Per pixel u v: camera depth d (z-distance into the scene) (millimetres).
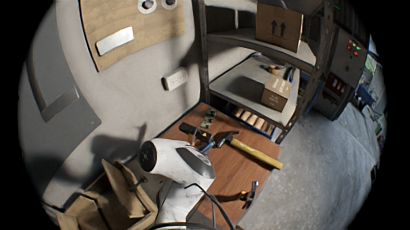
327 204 529
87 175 338
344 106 1155
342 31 428
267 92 557
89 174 349
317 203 635
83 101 246
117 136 449
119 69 344
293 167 1119
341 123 1349
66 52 144
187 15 427
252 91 695
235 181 443
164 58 475
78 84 231
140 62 399
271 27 342
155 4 286
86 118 272
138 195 345
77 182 279
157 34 375
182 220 169
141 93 470
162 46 436
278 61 1059
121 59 331
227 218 112
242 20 752
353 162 660
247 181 434
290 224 607
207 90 755
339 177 691
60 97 149
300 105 377
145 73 441
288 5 492
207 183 221
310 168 1027
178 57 530
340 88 1042
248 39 423
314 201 680
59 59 118
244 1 636
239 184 430
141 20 294
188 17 438
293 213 699
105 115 368
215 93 726
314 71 263
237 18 695
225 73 864
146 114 540
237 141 551
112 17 209
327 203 540
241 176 455
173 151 247
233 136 604
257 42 391
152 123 595
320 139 1278
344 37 456
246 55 1093
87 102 265
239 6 633
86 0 91
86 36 175
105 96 341
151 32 352
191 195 210
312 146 1242
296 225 561
